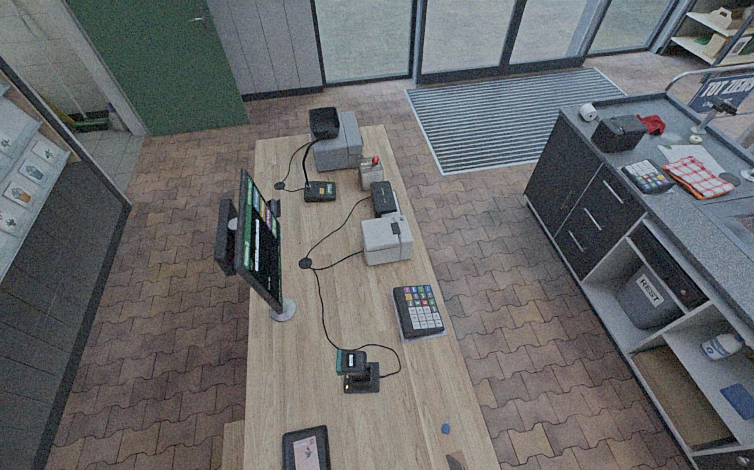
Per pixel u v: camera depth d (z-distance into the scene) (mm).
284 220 1589
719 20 3742
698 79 4024
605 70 4182
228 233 891
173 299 2381
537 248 2595
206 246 2654
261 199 1036
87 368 2103
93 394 2012
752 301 1351
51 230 2077
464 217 2793
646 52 4443
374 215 1599
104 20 2678
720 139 1966
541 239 2646
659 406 1819
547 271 2472
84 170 2438
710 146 1943
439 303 1322
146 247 2657
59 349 1998
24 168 1913
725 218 1609
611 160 1866
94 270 2377
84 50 2840
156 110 3301
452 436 1051
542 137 3402
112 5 2618
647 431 1854
